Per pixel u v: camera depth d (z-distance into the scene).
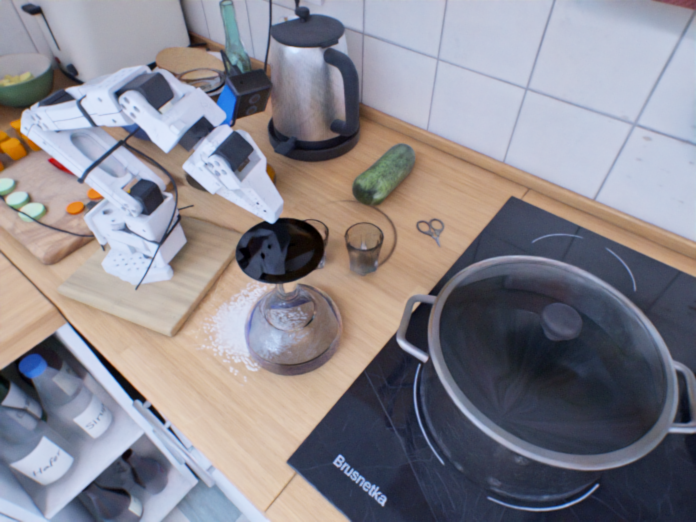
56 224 0.668
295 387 0.519
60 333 0.642
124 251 0.615
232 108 0.440
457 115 0.769
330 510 0.436
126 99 0.389
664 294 0.602
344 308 0.591
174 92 0.419
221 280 0.622
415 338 0.557
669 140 0.590
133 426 0.906
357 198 0.702
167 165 0.790
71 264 0.641
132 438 0.892
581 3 0.563
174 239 0.579
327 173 0.777
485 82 0.703
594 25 0.568
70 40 0.870
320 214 0.709
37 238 0.649
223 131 0.408
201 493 1.274
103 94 0.391
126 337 0.562
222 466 0.462
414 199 0.733
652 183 0.635
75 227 0.664
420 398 0.498
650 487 0.447
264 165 0.436
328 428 0.484
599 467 0.342
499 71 0.679
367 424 0.486
